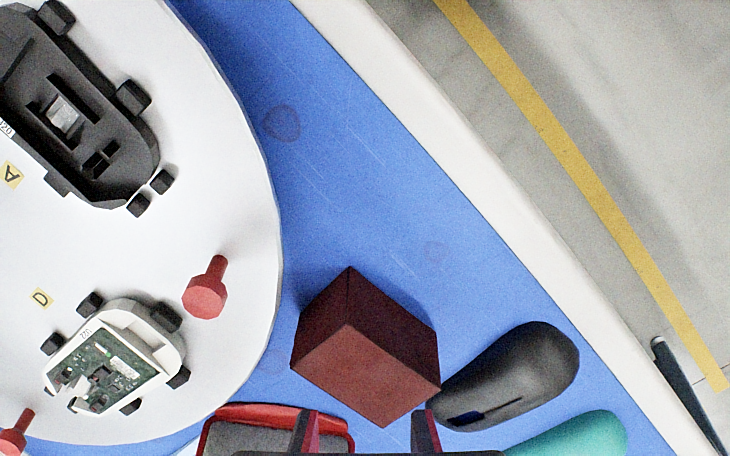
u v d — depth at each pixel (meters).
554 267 0.325
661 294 1.337
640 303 1.358
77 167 0.288
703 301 1.334
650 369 0.358
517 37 1.097
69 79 0.265
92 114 0.270
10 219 0.313
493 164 0.302
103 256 0.317
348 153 0.304
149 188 0.291
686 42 1.048
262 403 0.402
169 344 0.326
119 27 0.253
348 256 0.335
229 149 0.276
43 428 0.408
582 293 0.331
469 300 0.340
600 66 1.099
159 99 0.267
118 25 0.252
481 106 1.174
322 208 0.322
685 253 1.275
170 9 0.249
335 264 0.339
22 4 0.249
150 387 0.347
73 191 0.283
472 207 0.311
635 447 0.390
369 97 0.288
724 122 1.112
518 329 0.343
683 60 1.066
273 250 0.300
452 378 0.369
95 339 0.334
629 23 1.050
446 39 1.118
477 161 0.300
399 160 0.303
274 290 0.313
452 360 0.365
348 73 0.284
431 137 0.296
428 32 1.116
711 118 1.113
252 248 0.301
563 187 1.236
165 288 0.322
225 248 0.303
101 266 0.320
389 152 0.301
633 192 1.219
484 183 0.305
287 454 0.182
